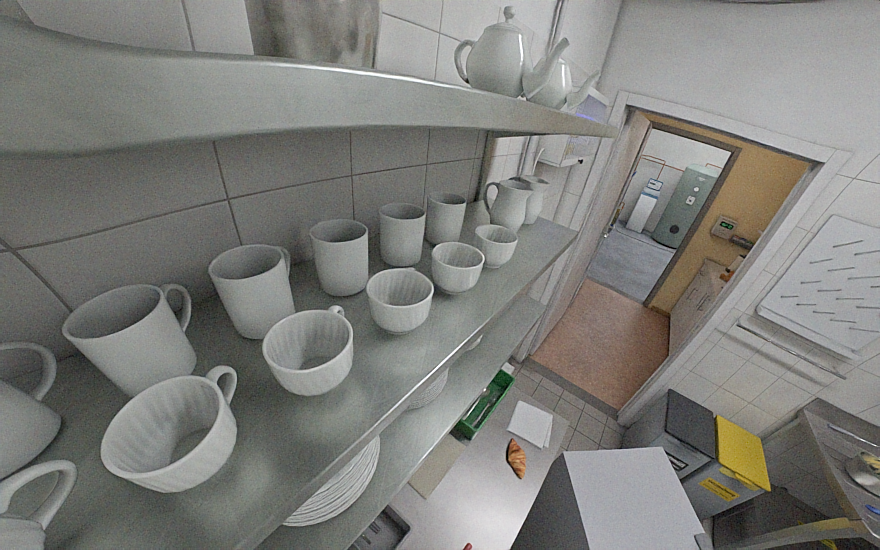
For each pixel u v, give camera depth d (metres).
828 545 1.157
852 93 0.801
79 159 0.206
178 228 0.302
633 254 4.926
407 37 0.423
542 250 0.639
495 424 1.053
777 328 1.231
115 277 0.266
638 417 1.966
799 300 1.121
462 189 0.775
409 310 0.323
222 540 0.170
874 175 0.840
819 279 1.043
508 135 0.725
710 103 1.071
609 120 1.349
